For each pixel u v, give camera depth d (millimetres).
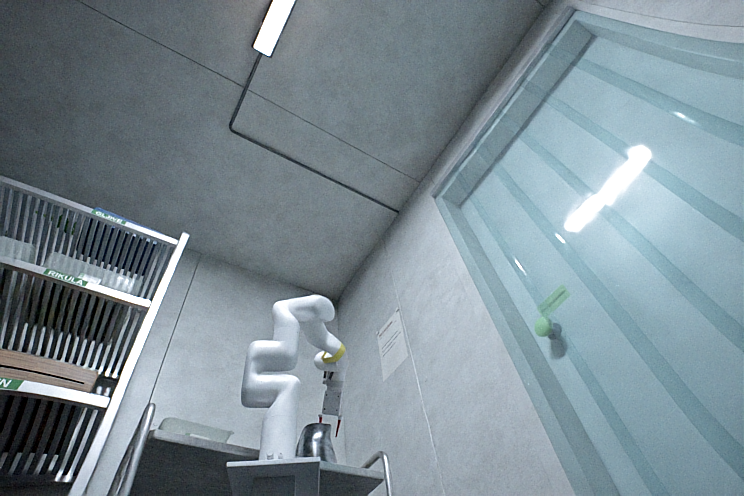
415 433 1625
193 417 1746
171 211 2321
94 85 1898
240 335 2204
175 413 1717
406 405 1740
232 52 1898
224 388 1926
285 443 1098
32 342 1611
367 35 1928
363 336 2315
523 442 1195
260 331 2298
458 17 1930
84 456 1287
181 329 2038
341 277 2753
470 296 1632
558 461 1077
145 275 1856
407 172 2360
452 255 1844
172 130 2066
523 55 1962
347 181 2345
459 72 2077
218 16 1807
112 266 1807
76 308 1519
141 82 1920
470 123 2162
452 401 1511
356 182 2356
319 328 1590
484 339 1485
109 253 1768
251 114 2069
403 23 1917
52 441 1223
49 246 1711
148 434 1093
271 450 1029
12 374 1121
